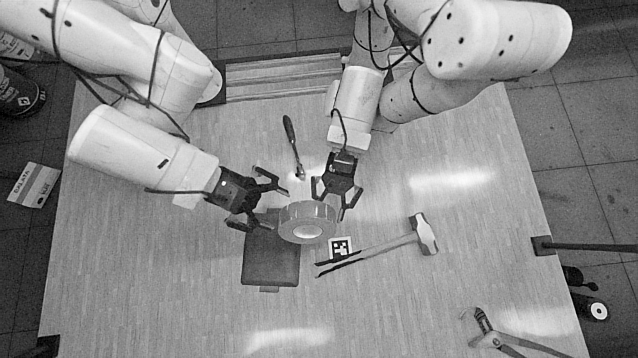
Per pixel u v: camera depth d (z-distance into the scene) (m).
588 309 1.282
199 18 2.026
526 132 1.746
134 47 0.380
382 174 0.895
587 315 1.285
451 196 0.872
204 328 0.786
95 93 0.430
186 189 0.423
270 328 0.783
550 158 1.698
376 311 0.790
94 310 0.804
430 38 0.365
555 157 1.699
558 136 1.735
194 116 0.962
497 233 0.840
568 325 0.771
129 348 0.777
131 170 0.397
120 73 0.398
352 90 0.581
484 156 0.905
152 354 0.772
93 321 0.797
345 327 0.780
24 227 1.647
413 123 0.940
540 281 0.803
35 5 0.319
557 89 1.822
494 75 0.364
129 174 0.400
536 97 1.808
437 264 0.820
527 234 0.838
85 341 0.783
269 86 0.988
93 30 0.352
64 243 0.856
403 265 0.821
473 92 0.451
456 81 0.443
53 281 0.827
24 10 0.317
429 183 0.885
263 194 0.885
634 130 1.736
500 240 0.835
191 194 0.428
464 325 0.776
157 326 0.790
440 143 0.920
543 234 0.837
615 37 1.917
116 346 0.779
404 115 0.581
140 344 0.779
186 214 0.873
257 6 2.045
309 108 0.962
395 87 0.570
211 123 0.954
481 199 0.868
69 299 0.813
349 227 0.853
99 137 0.365
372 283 0.810
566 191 1.643
